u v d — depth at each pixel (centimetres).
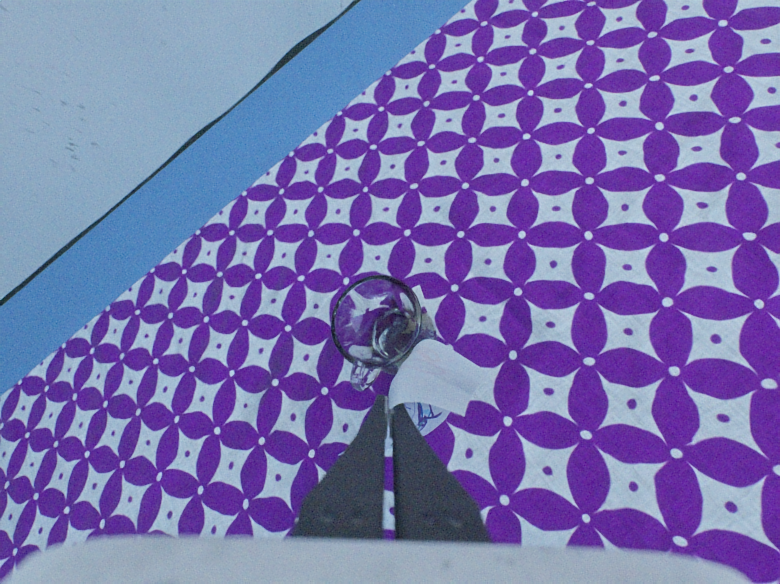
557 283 26.6
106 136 40.1
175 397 33.6
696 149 26.6
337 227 34.2
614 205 27.1
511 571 5.6
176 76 39.6
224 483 29.5
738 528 19.7
